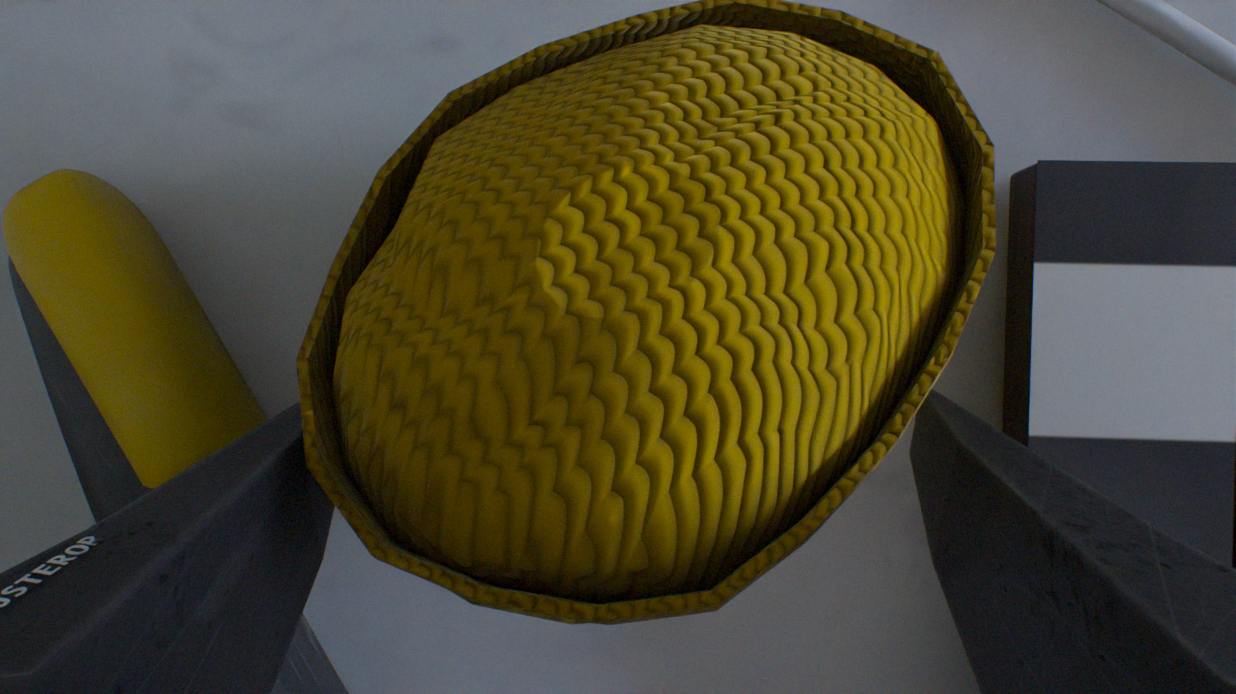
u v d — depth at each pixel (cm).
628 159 10.2
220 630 9.7
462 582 10.4
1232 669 7.3
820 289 10.1
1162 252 13.8
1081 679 9.0
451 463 10.2
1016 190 14.6
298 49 15.5
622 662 15.5
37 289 13.4
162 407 13.3
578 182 10.1
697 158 10.2
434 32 15.5
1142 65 15.1
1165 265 13.8
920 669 15.4
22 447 15.8
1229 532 13.8
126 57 15.6
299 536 11.3
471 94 12.1
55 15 15.7
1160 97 15.1
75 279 13.4
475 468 10.2
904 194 10.6
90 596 8.1
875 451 10.4
